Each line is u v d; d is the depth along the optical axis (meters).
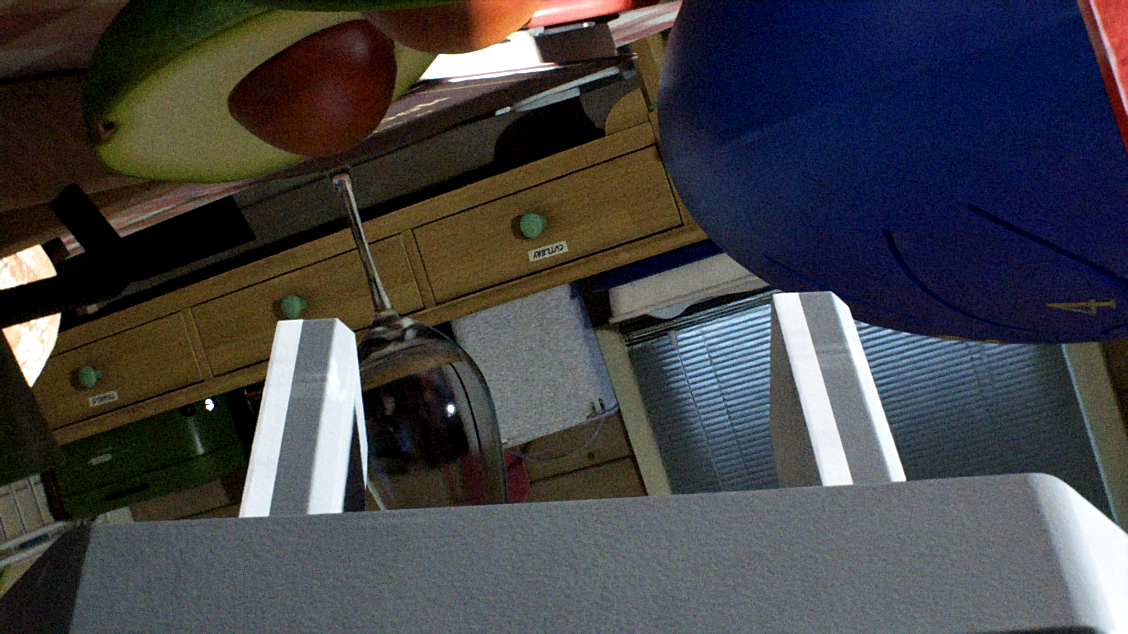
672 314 3.829
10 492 4.521
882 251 0.487
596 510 0.198
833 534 0.193
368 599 0.188
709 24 0.510
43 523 4.588
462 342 3.771
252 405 4.280
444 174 4.246
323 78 0.470
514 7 0.354
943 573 0.188
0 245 0.737
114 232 0.597
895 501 0.197
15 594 0.200
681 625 0.184
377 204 4.332
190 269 4.586
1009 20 0.434
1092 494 3.695
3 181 0.578
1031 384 3.714
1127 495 3.685
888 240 0.483
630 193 3.523
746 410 3.984
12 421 0.634
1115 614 0.185
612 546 0.193
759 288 3.914
